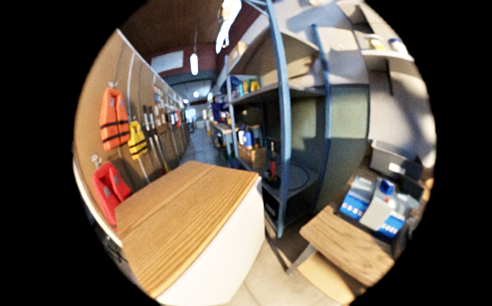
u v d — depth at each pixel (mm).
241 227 414
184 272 125
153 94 1274
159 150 1421
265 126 1557
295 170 1010
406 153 181
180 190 474
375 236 89
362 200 168
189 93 7025
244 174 609
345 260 88
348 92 507
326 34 414
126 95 549
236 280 349
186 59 3296
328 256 127
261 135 1693
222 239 287
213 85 5320
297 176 914
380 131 360
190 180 566
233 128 1359
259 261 615
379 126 361
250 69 1032
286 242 772
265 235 883
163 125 1818
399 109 196
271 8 270
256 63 877
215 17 1793
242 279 426
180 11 891
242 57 724
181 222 292
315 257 433
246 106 2034
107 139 279
